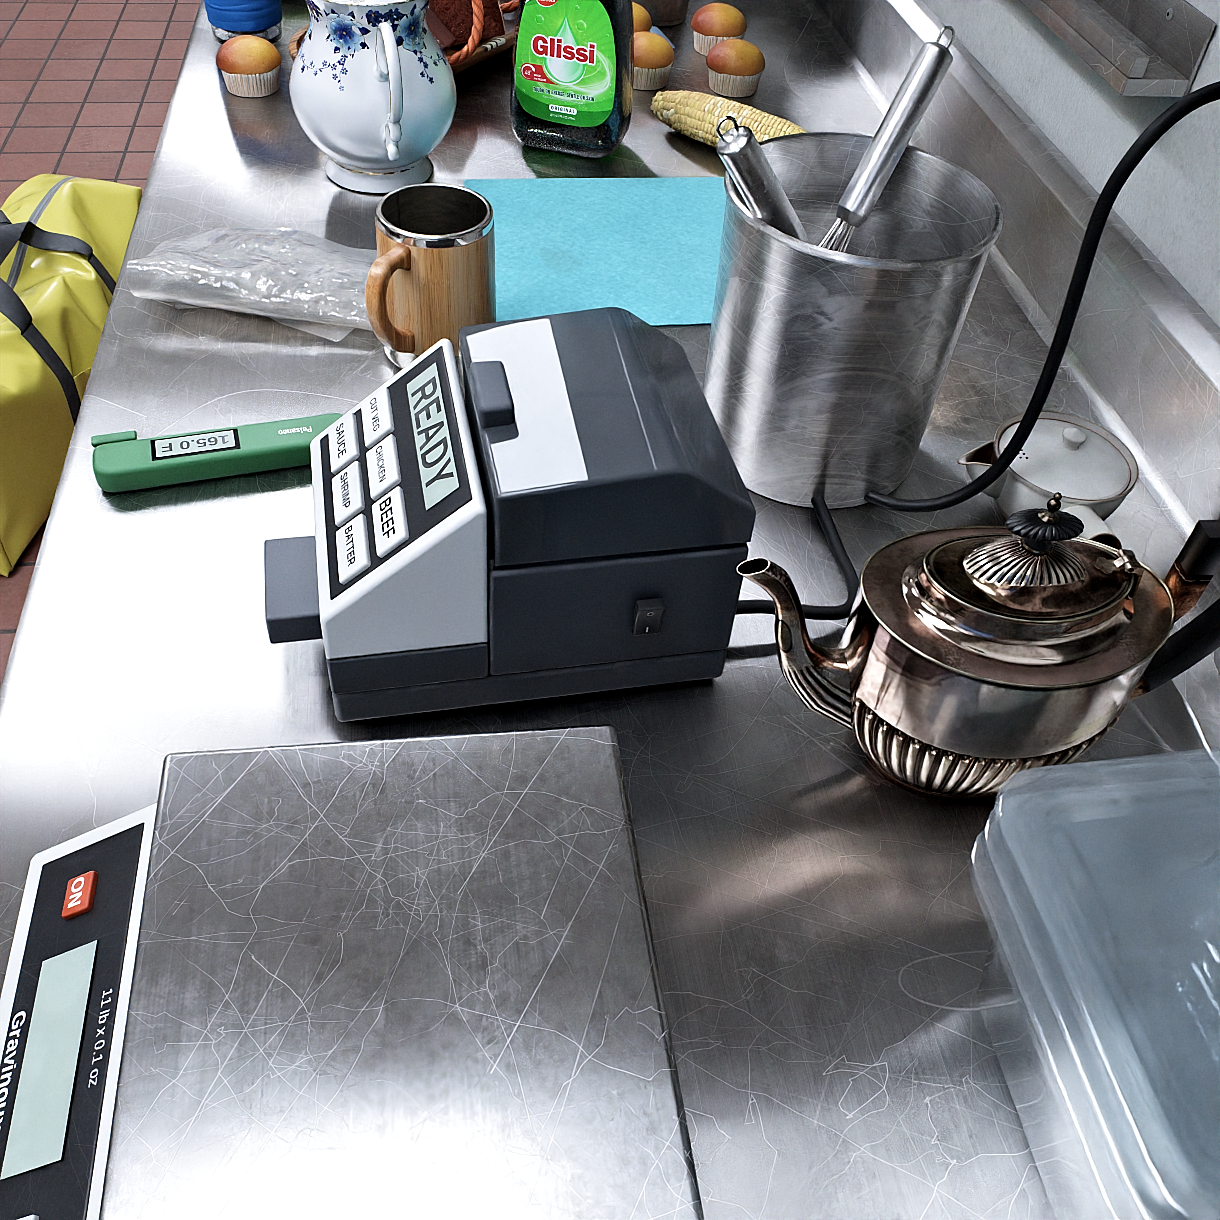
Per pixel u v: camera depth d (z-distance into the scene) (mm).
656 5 1325
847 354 670
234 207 984
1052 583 518
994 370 890
